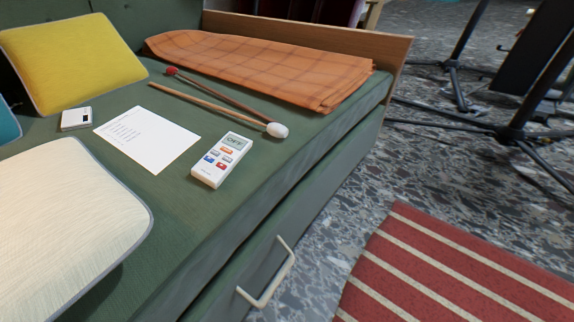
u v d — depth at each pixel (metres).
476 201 0.893
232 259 0.550
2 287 0.323
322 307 0.669
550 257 0.761
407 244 0.773
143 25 1.213
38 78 0.789
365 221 0.834
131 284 0.400
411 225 0.817
